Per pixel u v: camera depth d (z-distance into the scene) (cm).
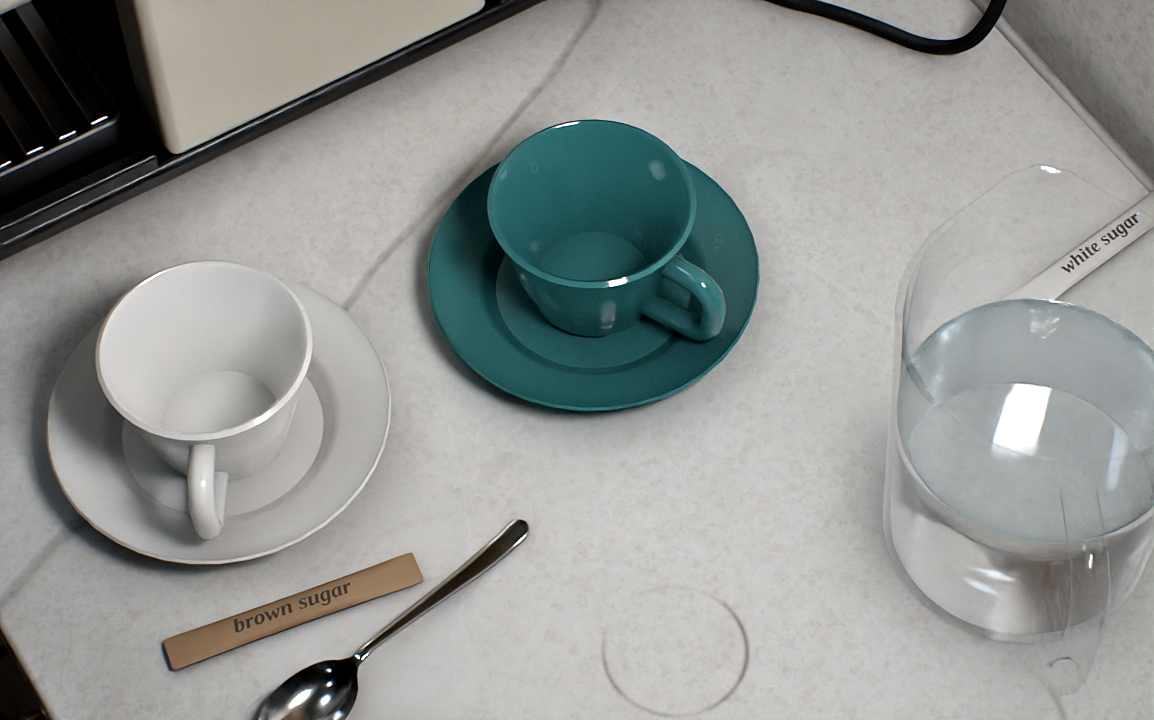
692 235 111.3
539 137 107.6
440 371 109.1
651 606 103.0
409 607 103.1
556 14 119.4
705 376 108.7
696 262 110.9
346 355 107.9
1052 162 114.5
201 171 114.9
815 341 109.6
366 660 101.9
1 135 113.5
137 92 112.5
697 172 112.4
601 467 106.4
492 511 105.4
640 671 101.5
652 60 117.9
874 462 106.4
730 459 106.6
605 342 109.1
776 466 106.4
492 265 111.0
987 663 101.5
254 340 106.4
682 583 103.5
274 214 113.5
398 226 113.1
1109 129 117.3
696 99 116.7
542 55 118.1
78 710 100.9
